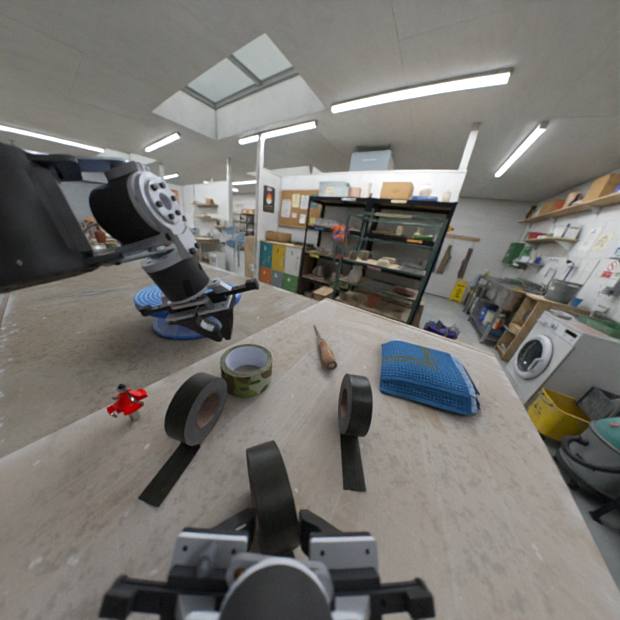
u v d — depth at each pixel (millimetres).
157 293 513
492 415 346
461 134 1931
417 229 2109
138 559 147
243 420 292
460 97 1433
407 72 1298
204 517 182
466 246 4399
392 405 352
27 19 1004
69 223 126
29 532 146
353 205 2612
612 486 806
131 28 1118
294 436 278
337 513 198
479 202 4016
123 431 248
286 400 338
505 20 829
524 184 2817
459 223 4348
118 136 2966
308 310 737
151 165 4707
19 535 143
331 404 341
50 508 164
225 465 231
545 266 2675
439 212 2076
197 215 4697
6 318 469
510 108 1419
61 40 1182
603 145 1523
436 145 2260
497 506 210
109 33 1149
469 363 513
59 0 910
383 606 84
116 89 1773
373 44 1125
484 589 148
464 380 368
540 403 1286
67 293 665
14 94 1793
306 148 2964
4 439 221
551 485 232
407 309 2060
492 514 202
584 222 2124
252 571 77
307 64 1361
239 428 279
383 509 204
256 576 74
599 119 1264
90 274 895
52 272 116
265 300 831
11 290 125
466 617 133
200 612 71
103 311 577
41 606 113
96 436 235
